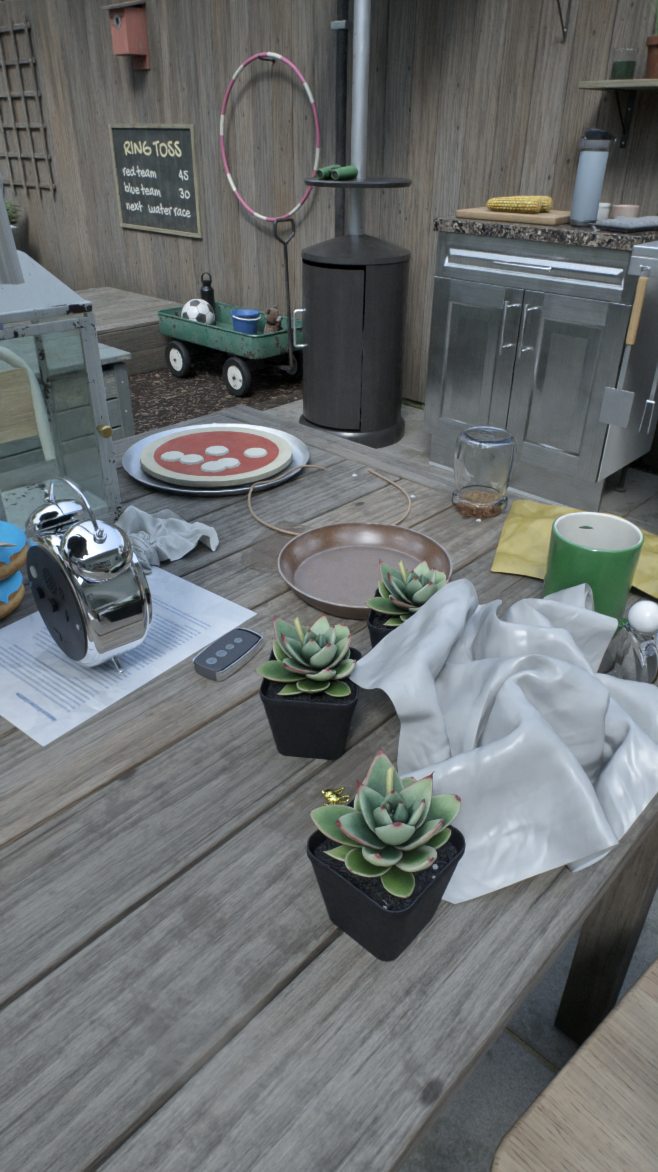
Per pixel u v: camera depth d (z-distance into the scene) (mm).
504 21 2749
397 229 3382
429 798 422
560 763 461
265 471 999
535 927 447
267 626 716
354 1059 382
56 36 4506
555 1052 1100
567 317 2369
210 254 4285
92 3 4190
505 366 2581
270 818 516
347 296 2878
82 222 5026
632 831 509
